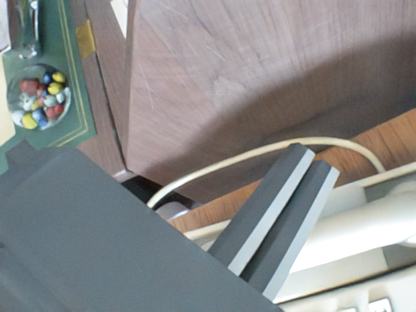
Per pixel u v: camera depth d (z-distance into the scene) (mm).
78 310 58
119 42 387
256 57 251
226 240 85
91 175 72
